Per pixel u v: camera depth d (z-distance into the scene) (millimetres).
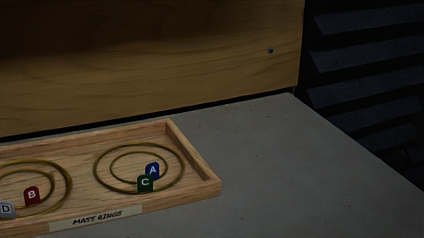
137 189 435
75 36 523
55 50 520
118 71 554
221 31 584
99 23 528
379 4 651
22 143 495
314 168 476
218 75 602
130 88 566
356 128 672
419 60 724
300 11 615
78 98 548
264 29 604
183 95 594
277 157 498
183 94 594
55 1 503
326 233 385
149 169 448
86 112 557
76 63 534
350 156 493
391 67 699
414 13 657
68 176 456
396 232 378
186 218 411
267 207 422
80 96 548
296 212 414
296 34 624
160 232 395
